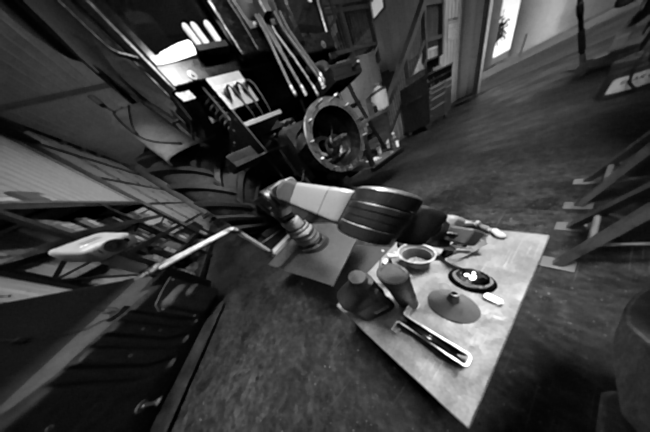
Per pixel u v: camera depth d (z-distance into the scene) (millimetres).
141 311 938
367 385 565
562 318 494
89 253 272
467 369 251
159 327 951
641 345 107
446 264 411
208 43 791
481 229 195
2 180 1996
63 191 2612
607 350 416
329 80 1131
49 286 1328
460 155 1813
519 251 359
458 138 2329
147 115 1300
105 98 4065
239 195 1694
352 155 1423
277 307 1093
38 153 3139
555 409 382
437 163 1915
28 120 3644
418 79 3132
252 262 1924
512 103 2572
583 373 404
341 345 712
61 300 950
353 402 545
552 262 615
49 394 577
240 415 662
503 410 411
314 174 1490
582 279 545
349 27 3653
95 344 746
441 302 316
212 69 872
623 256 547
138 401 720
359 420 506
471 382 239
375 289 278
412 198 97
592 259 576
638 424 91
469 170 1458
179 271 1640
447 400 235
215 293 1313
